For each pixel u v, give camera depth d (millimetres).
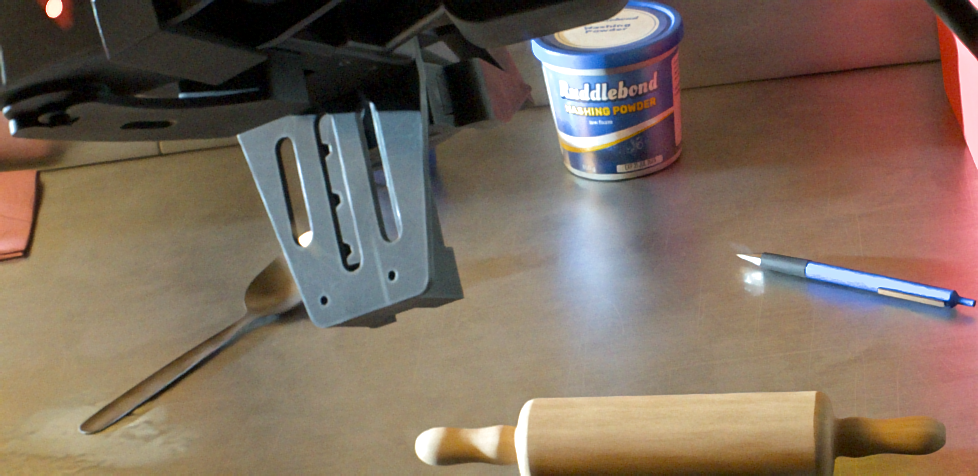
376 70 539
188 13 429
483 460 904
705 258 1101
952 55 1202
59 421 986
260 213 1185
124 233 1174
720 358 1007
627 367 1004
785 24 1297
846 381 981
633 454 884
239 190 1216
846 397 969
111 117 469
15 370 1035
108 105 459
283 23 463
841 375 986
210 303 1089
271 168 563
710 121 1262
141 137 493
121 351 1047
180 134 500
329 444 956
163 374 1020
